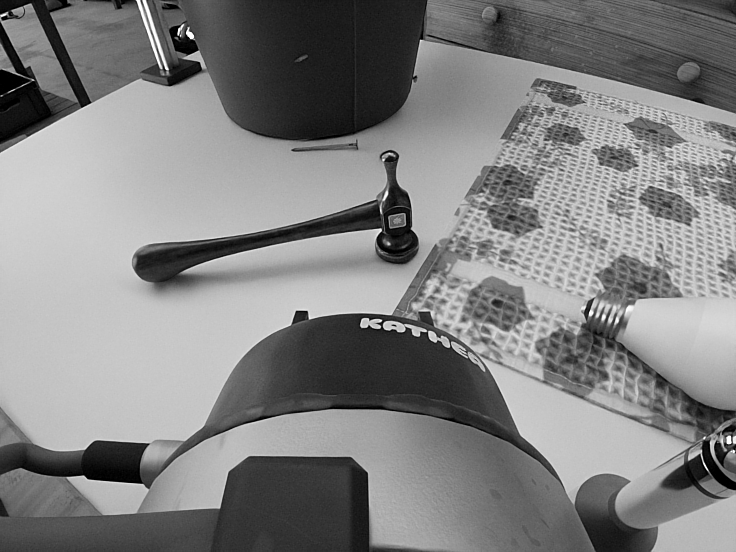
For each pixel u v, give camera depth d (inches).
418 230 12.46
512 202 13.09
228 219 13.01
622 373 8.98
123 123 17.74
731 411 8.22
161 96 19.46
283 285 11.12
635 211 12.72
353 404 2.11
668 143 15.53
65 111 69.39
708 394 7.42
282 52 13.05
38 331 10.22
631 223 12.34
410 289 10.78
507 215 12.67
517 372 9.23
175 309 10.64
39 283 11.37
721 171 14.25
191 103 18.75
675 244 11.69
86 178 14.91
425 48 22.67
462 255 11.56
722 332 7.17
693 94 25.00
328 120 15.37
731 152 15.16
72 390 9.09
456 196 13.53
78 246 12.38
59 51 61.02
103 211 13.51
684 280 10.75
